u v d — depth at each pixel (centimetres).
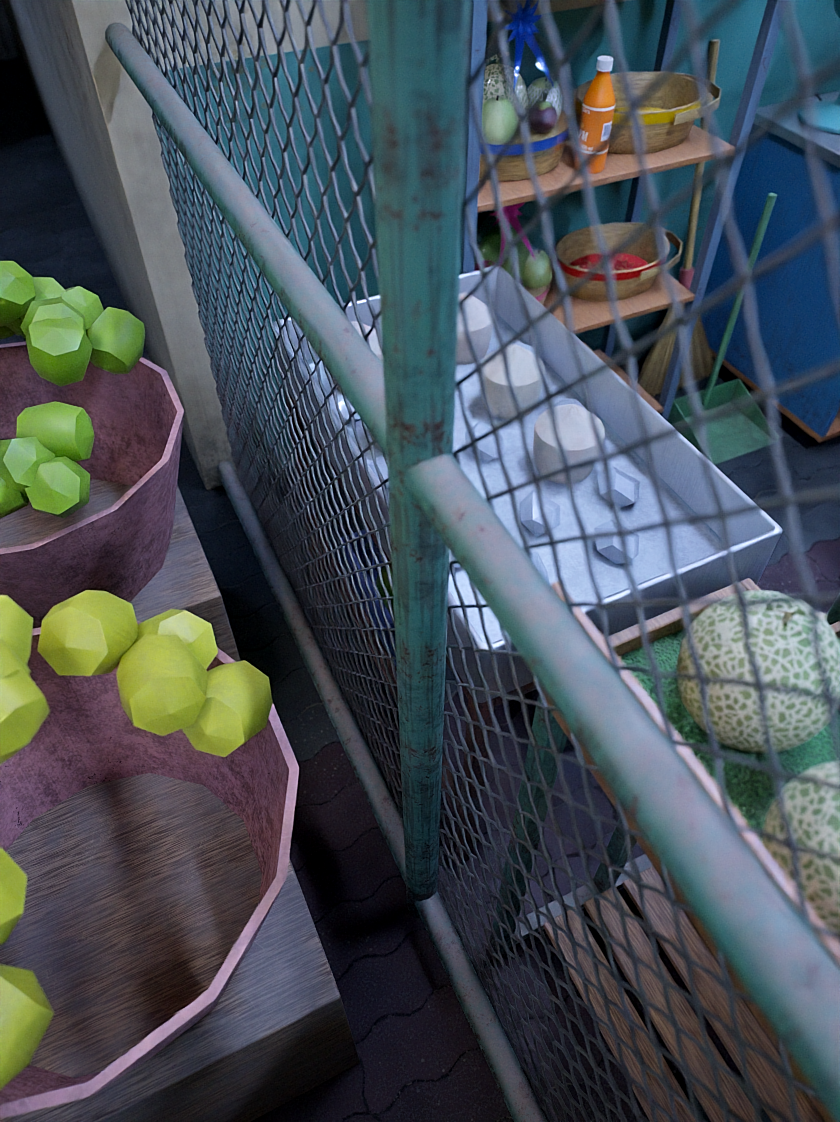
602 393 154.6
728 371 270.9
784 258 32.7
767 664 68.9
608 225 224.0
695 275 215.1
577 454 140.2
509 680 116.9
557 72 41.3
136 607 152.7
